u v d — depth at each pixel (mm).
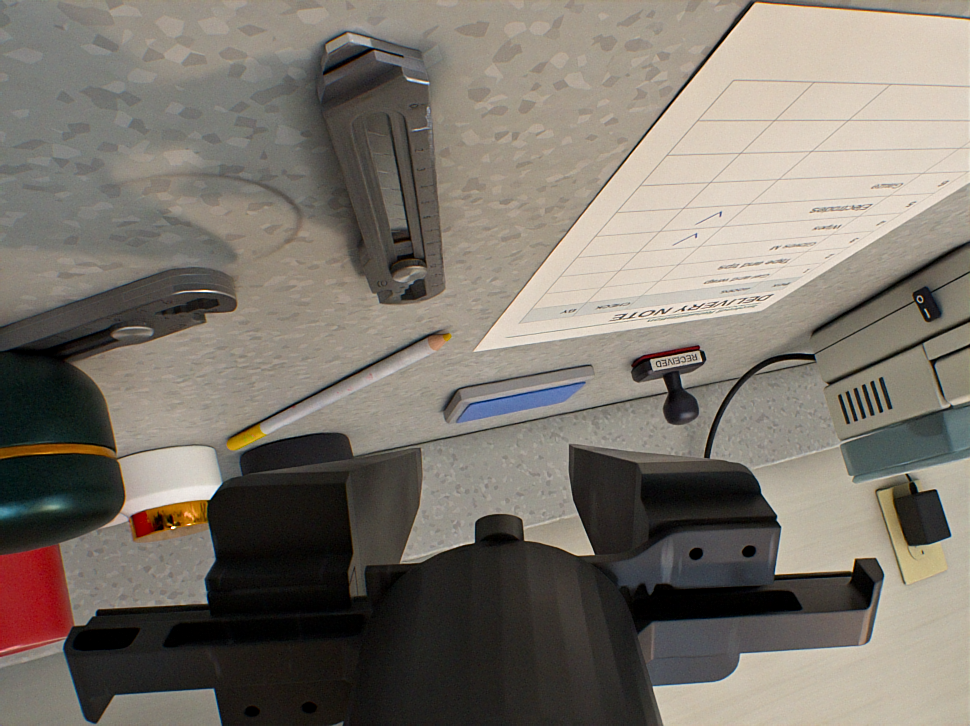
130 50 153
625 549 190
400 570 156
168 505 462
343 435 561
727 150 270
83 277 237
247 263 257
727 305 493
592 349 514
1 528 238
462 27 173
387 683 118
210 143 189
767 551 166
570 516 725
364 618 160
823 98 251
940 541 927
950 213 425
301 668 154
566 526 765
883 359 597
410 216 240
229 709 164
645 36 194
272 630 160
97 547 586
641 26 190
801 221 368
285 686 163
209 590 158
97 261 230
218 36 156
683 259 377
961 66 255
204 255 244
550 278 352
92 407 265
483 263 313
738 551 165
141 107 170
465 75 190
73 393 258
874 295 590
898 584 893
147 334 265
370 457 203
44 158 178
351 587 165
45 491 242
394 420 566
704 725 775
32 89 157
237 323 306
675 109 232
